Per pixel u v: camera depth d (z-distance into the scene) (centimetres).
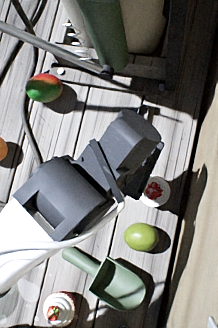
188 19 68.3
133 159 33.6
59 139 70.8
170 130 67.0
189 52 68.8
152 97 68.7
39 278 67.0
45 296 66.2
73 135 70.4
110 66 55.6
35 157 69.9
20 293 67.2
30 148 71.6
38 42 50.1
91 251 66.0
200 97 67.0
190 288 38.1
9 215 29.0
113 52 52.6
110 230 66.0
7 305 67.3
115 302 60.2
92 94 71.1
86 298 64.8
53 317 57.9
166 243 63.8
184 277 45.6
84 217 28.9
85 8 41.3
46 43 50.7
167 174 65.8
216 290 25.2
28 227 28.6
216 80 57.0
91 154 33.1
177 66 54.6
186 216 59.8
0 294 30.1
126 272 62.1
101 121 69.8
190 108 67.0
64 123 71.2
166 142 66.8
